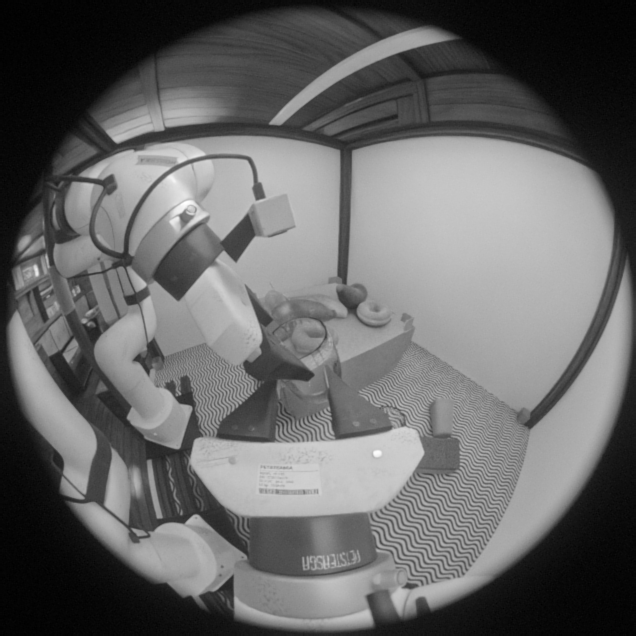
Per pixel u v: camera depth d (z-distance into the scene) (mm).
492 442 278
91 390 939
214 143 356
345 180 659
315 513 56
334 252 856
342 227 781
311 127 778
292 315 396
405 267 629
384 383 521
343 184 676
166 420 265
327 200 705
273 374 117
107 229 56
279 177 550
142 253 77
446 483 233
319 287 724
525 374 306
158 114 271
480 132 181
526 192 183
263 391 144
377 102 412
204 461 75
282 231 113
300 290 697
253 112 593
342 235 799
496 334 392
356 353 396
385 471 76
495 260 345
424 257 550
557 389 181
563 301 178
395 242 628
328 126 696
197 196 118
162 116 309
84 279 1481
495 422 327
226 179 454
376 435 101
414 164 428
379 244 694
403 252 615
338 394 141
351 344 423
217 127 309
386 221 625
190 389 452
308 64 235
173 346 587
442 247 481
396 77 250
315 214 709
